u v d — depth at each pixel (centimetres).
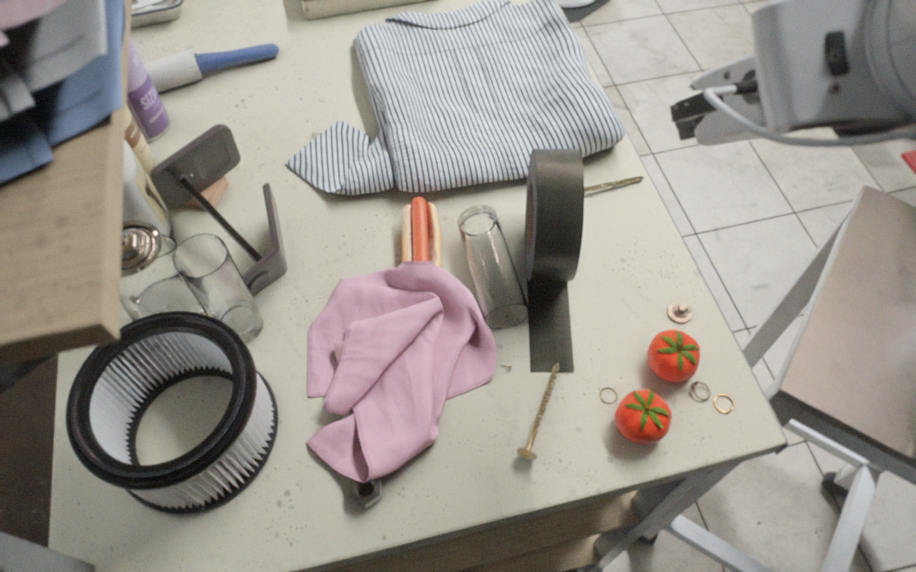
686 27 246.8
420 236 81.5
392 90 92.3
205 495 66.4
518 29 105.0
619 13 251.2
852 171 209.2
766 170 209.5
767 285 187.1
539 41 102.4
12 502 156.8
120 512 67.7
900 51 30.2
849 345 81.9
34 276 28.0
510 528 103.4
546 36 102.0
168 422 72.9
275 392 74.7
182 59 98.0
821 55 31.9
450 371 74.1
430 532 66.6
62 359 77.0
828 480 152.8
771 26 32.1
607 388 74.4
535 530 103.2
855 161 211.5
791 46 31.9
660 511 99.7
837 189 205.3
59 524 67.0
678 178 208.0
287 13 110.2
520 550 101.7
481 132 91.6
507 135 91.0
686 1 255.3
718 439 71.3
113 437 67.7
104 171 31.1
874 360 80.8
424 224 82.7
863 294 85.8
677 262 83.3
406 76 97.4
